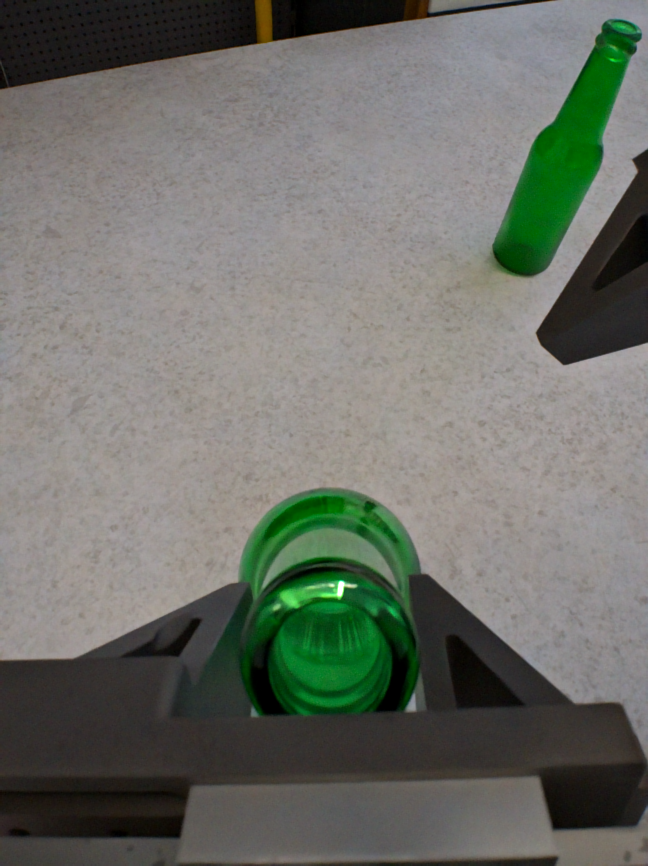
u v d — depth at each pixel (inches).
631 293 5.14
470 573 14.70
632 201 5.30
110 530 14.65
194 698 3.24
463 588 14.49
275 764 2.58
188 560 14.40
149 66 25.66
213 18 39.04
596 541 15.37
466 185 22.69
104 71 25.25
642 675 13.67
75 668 3.09
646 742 12.92
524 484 16.10
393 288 19.57
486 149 24.03
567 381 18.04
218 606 4.40
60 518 14.72
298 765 2.57
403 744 2.61
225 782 2.60
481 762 2.51
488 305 19.46
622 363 18.57
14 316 17.93
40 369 16.99
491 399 17.50
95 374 17.03
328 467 15.97
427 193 22.27
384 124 24.45
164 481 15.44
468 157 23.65
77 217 20.36
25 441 15.76
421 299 19.40
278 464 15.92
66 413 16.29
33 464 15.43
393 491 15.73
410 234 21.00
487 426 17.00
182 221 20.58
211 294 18.90
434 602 4.53
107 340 17.69
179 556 14.44
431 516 15.43
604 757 2.47
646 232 5.45
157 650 3.96
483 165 23.44
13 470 15.31
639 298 5.24
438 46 28.24
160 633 4.06
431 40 28.51
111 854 2.60
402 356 18.11
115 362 17.29
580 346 5.82
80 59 37.53
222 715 3.79
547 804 2.68
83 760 2.66
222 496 15.33
